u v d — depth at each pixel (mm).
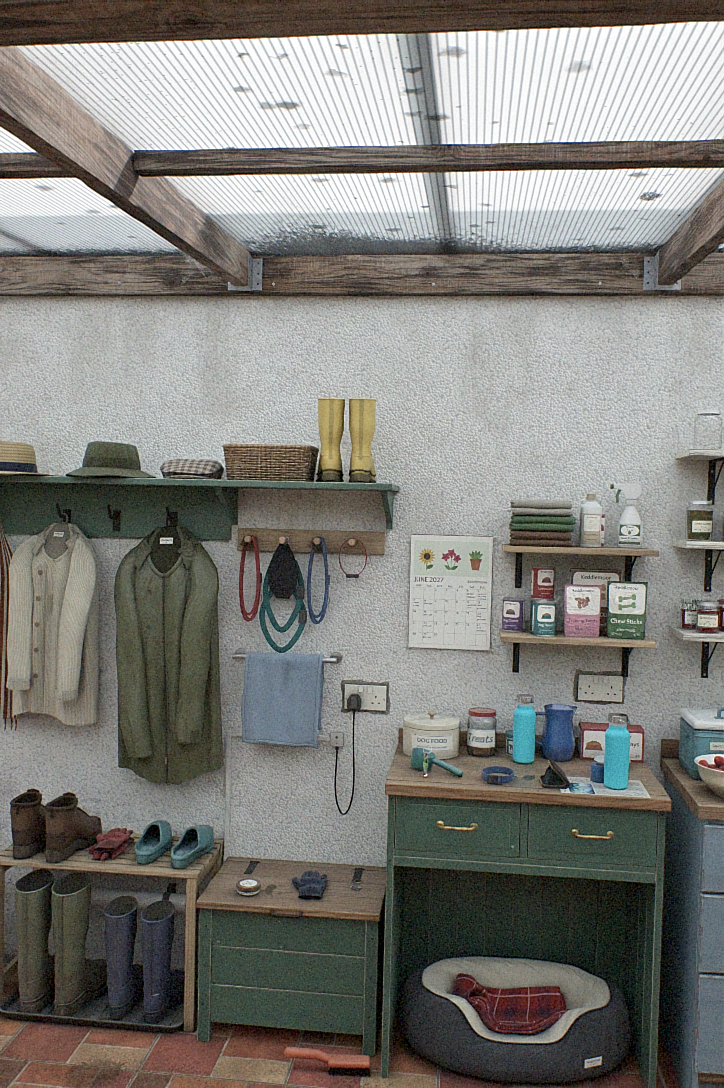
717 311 3161
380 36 1534
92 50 1608
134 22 879
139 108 1882
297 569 3285
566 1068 2816
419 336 3277
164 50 1603
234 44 1574
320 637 3348
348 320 3303
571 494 3234
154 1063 2910
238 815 3402
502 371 3248
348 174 2310
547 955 3273
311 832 3373
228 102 1840
